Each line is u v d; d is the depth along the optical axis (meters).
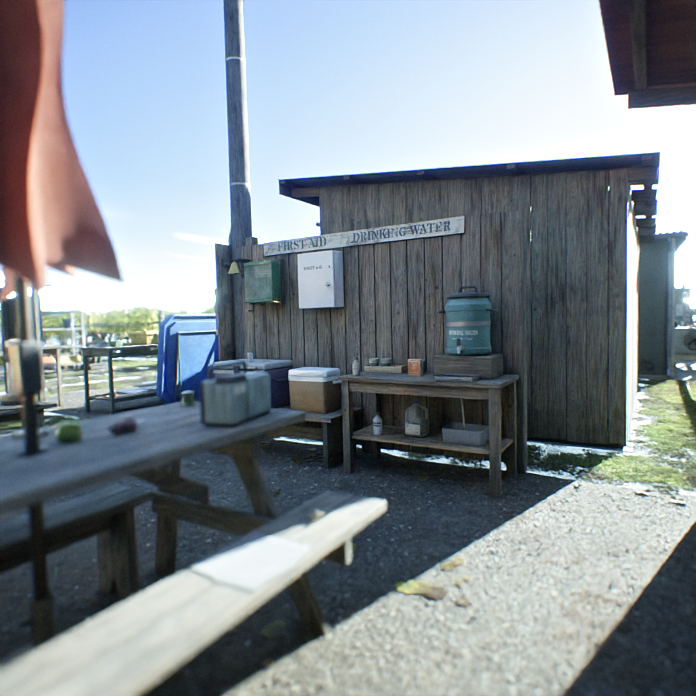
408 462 3.896
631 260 4.776
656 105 2.917
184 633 1.124
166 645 1.083
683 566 2.200
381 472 3.659
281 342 4.543
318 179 5.394
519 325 3.439
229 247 5.411
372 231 3.968
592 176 4.097
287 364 4.304
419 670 1.593
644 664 1.594
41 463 1.395
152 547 2.522
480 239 3.550
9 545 1.610
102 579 2.101
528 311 4.424
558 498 3.052
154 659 1.039
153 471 1.766
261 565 1.427
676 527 2.600
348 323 4.157
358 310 4.100
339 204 5.373
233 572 1.391
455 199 4.706
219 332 5.294
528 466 3.713
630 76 2.886
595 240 4.114
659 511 2.814
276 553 1.499
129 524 2.002
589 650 1.664
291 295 4.449
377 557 2.355
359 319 4.101
